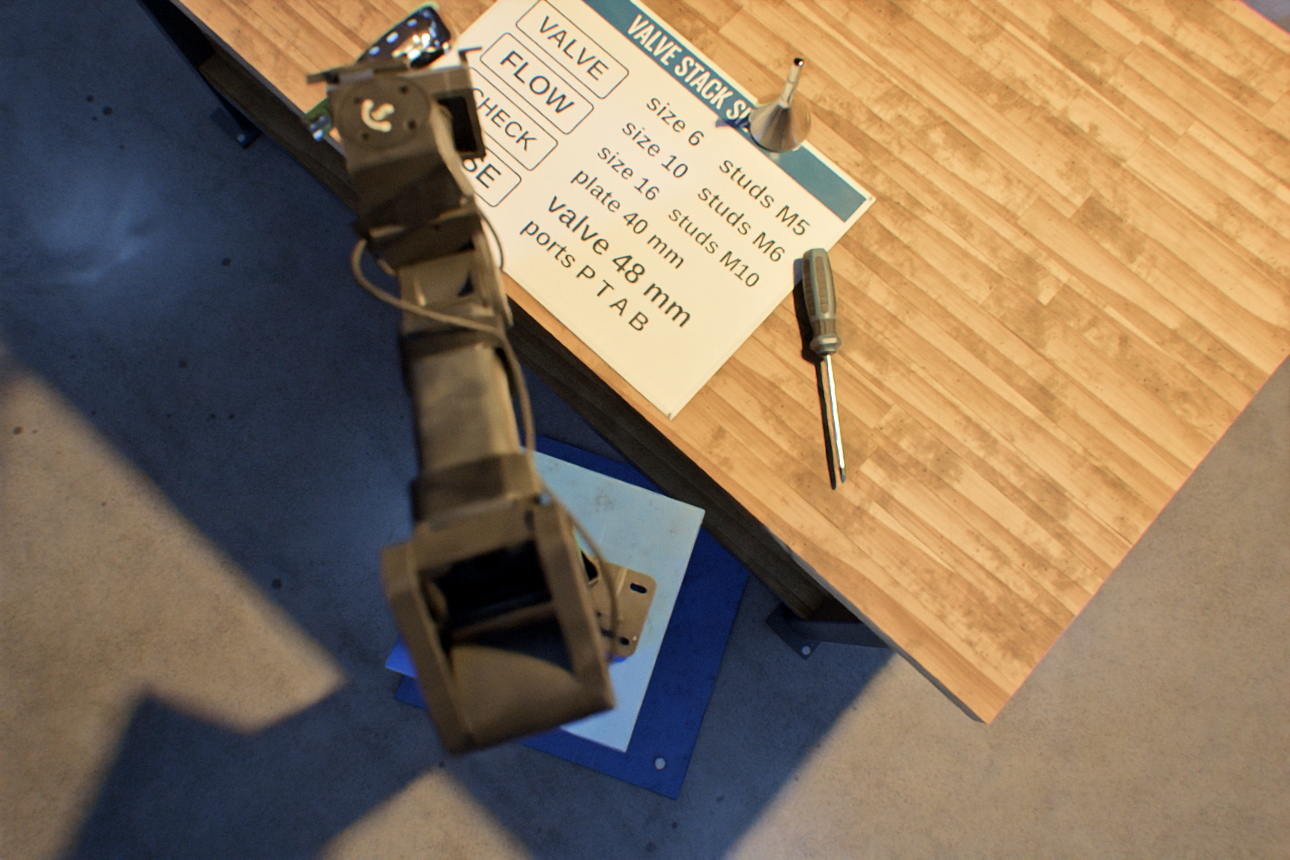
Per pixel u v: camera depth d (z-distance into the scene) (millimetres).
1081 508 899
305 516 1738
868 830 1660
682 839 1651
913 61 980
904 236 945
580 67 968
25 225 1828
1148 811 1676
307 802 1649
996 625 877
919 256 941
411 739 1671
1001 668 870
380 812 1648
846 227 943
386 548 435
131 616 1699
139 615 1700
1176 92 980
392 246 590
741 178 950
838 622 1287
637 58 971
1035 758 1688
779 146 948
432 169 560
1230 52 989
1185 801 1681
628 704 835
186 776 1652
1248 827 1676
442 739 453
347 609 1709
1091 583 886
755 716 1691
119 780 1649
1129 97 978
